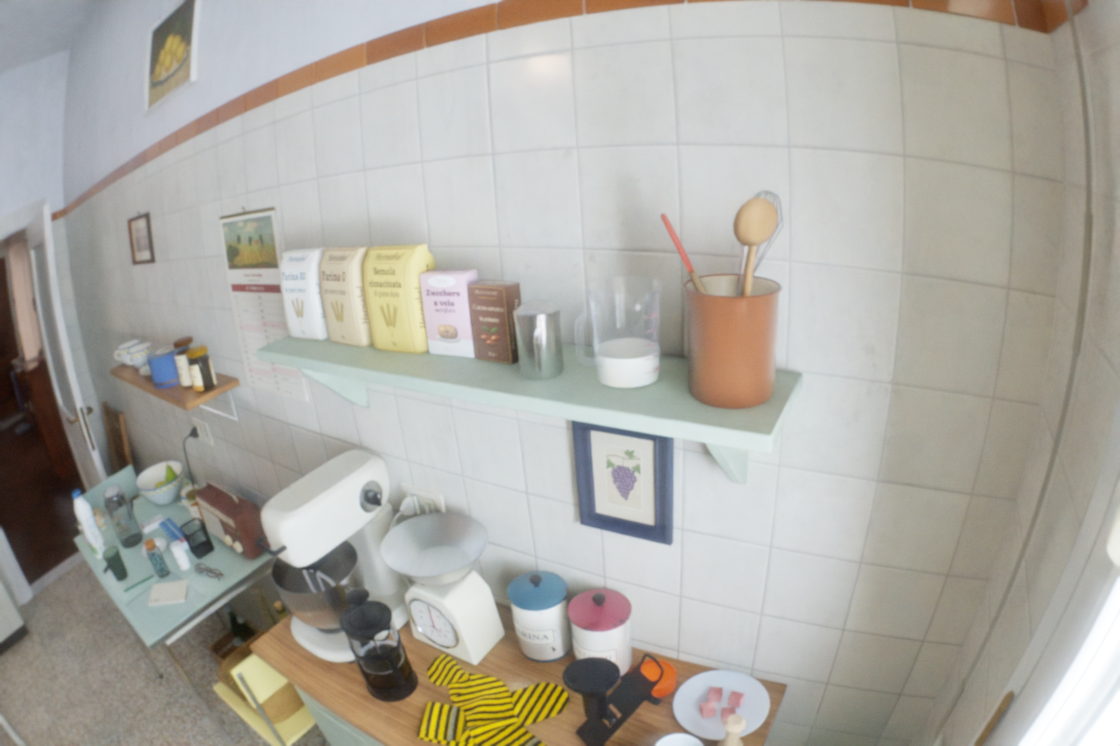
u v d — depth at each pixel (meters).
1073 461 0.485
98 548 1.503
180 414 1.884
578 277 0.931
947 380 0.728
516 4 0.797
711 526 0.984
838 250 0.742
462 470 1.204
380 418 1.269
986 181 0.613
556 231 0.919
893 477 0.811
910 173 0.660
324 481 1.144
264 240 1.260
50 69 1.760
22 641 1.701
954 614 0.829
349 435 1.349
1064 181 0.544
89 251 2.060
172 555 1.595
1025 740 0.383
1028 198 0.590
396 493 1.341
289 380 1.391
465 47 0.866
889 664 0.918
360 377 0.940
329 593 1.073
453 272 0.912
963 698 0.687
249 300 1.370
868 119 0.659
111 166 1.677
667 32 0.728
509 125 0.886
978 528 0.768
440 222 1.011
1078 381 0.501
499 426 1.114
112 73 1.523
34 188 1.976
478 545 1.147
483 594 1.158
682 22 0.713
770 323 0.696
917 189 0.663
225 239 1.345
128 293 1.854
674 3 0.703
